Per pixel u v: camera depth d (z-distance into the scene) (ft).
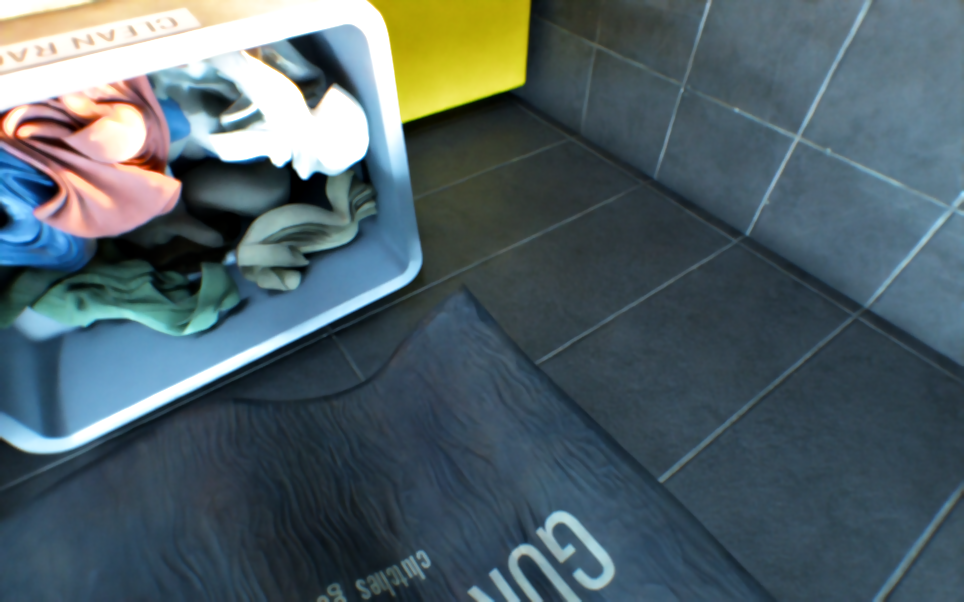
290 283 1.845
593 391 1.969
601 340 2.142
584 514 1.019
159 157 1.345
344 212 1.825
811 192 2.275
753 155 2.418
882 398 1.976
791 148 2.261
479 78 3.125
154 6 1.263
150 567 0.918
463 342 1.327
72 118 1.213
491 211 2.727
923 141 1.866
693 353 2.106
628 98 2.865
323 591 0.911
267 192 1.664
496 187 2.879
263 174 1.686
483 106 3.534
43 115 1.189
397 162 1.570
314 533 1.006
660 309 2.269
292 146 1.423
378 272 1.918
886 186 2.027
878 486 1.735
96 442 1.782
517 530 1.065
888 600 1.499
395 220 1.784
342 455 1.215
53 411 1.524
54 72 0.963
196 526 0.939
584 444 1.104
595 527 1.004
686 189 2.820
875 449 1.828
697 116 2.566
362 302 1.870
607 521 1.006
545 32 3.157
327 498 1.106
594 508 1.021
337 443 1.235
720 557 0.969
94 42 1.112
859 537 1.619
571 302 2.287
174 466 1.015
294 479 1.081
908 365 2.088
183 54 1.067
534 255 2.495
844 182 2.146
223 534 0.932
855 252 2.236
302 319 1.767
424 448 1.239
